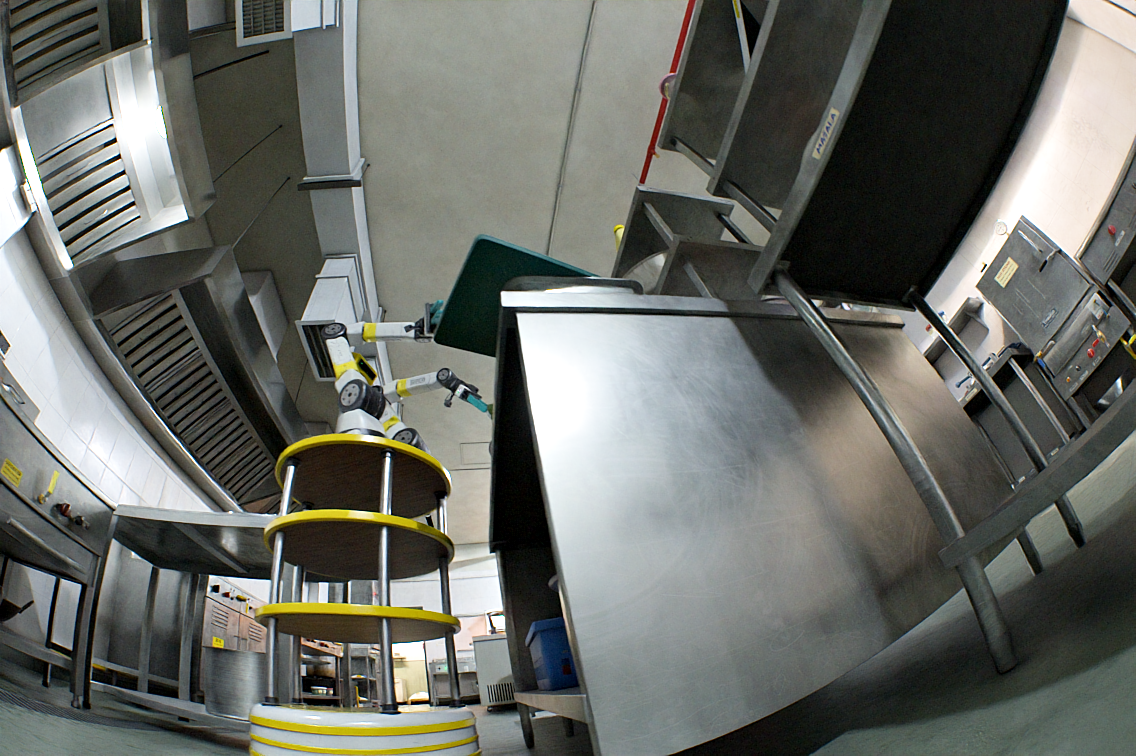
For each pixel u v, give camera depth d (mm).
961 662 405
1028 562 540
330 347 1362
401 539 1008
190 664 1238
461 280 829
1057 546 559
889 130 574
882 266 853
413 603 7477
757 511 531
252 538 1317
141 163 1226
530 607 1531
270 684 628
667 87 1213
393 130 2564
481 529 8108
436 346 4233
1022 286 1438
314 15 1360
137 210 1310
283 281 3234
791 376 748
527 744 1126
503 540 1657
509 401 968
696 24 948
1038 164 1400
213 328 2152
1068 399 1163
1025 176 1529
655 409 631
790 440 633
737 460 588
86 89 732
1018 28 343
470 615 7515
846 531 524
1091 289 1010
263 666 961
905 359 898
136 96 1026
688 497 533
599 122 2832
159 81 917
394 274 3488
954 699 300
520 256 815
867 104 534
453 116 2596
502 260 814
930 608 437
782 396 703
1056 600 318
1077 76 830
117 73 836
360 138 2539
